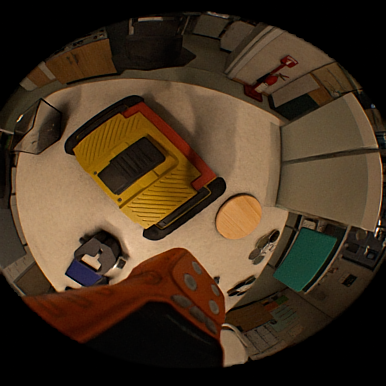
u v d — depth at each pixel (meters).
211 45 0.726
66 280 0.140
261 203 0.223
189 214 0.159
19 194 0.099
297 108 0.783
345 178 0.072
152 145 0.133
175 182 0.154
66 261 0.144
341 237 0.571
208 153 0.187
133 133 0.134
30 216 0.115
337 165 0.084
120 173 0.129
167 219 0.155
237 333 0.082
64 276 0.140
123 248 0.174
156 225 0.154
